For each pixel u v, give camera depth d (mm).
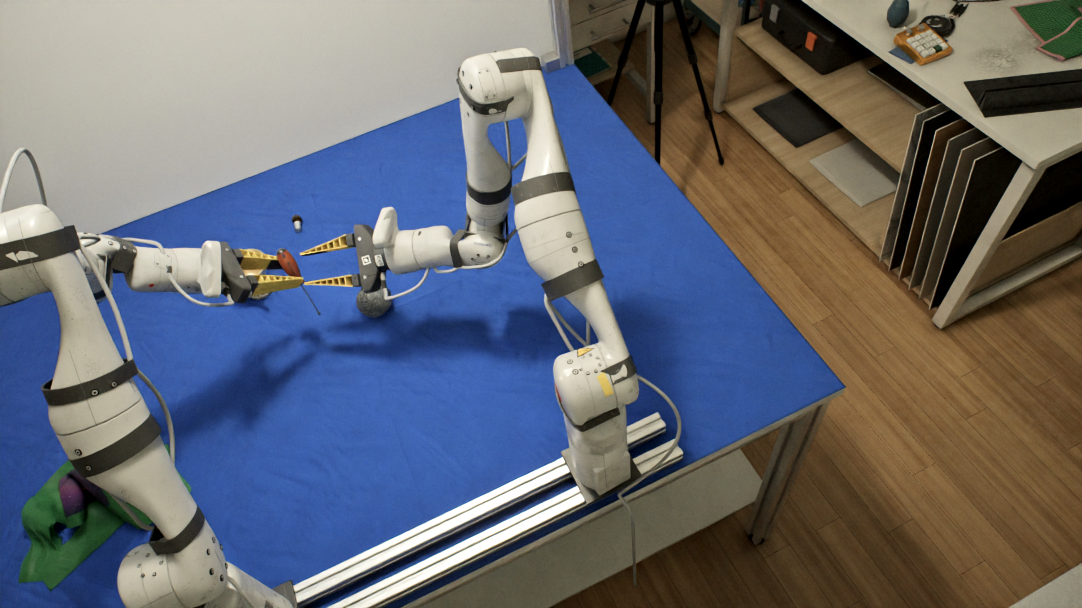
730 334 1373
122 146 1614
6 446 1414
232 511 1277
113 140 1596
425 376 1397
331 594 1171
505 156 1741
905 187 2189
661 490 1857
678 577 1950
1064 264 2371
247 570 1211
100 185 1659
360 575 1164
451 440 1309
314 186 1757
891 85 2397
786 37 2572
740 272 1456
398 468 1289
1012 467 2019
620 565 1759
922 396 2174
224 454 1347
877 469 2060
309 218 1693
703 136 2952
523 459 1271
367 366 1427
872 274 2456
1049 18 1974
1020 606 1145
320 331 1492
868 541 1947
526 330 1433
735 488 1838
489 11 1752
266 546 1232
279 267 1329
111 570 1239
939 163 2042
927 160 2087
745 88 2944
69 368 777
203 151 1704
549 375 1366
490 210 1130
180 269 1137
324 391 1404
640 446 1260
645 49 3340
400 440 1321
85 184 1642
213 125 1668
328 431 1350
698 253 1497
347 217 1681
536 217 945
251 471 1319
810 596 1884
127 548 1259
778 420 1258
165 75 1542
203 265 1145
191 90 1588
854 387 2218
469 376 1385
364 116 1818
